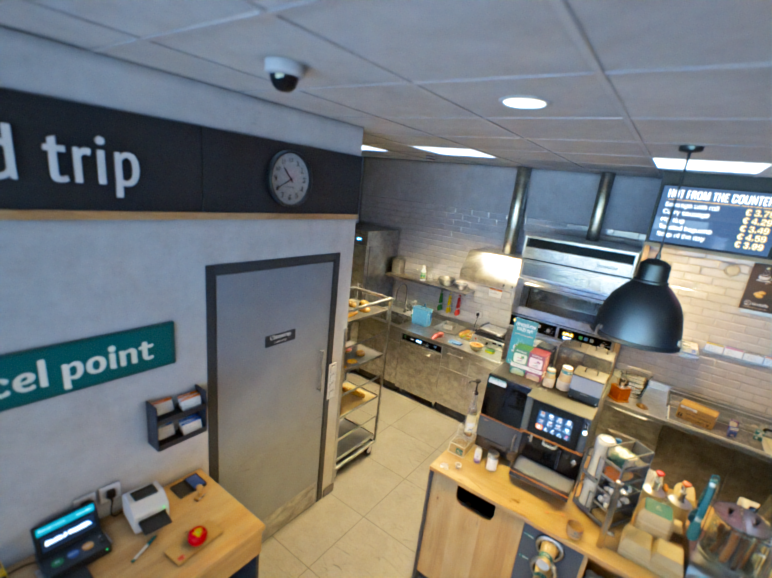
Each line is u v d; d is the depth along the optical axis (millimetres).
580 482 2266
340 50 1109
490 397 2543
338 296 2899
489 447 2609
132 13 1019
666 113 1398
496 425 2537
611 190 4047
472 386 4533
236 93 1915
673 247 3234
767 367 3559
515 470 2357
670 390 3995
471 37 920
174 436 2058
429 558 2655
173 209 1799
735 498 3279
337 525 3140
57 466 1701
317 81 1521
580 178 4191
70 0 978
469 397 4580
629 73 1027
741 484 3240
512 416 2472
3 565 1633
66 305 1581
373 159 5674
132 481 1989
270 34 1057
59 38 1335
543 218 4472
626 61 957
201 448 2272
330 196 2558
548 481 2278
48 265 1503
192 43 1218
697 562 1864
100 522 1889
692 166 2671
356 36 998
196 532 1816
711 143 1842
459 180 4976
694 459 3401
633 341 2071
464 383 4588
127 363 1811
